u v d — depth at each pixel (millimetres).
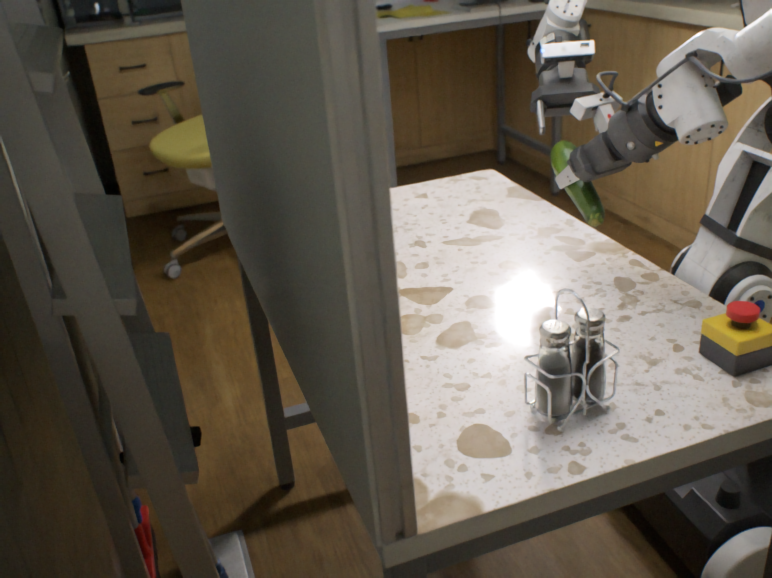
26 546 847
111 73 3566
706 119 1022
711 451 902
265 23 728
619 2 3012
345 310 673
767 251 1420
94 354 813
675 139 1106
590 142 1183
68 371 841
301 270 842
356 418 733
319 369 874
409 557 802
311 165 674
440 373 1058
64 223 748
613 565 1649
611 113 1194
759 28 947
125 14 3518
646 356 1055
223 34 1011
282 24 659
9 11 1005
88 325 798
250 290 1688
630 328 1125
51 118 1074
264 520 1855
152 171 3809
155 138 3134
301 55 618
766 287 1401
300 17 593
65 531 1076
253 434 2166
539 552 1697
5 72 679
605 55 3216
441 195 1692
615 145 1143
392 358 692
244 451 2100
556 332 876
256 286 1303
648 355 1057
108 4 3950
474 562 1687
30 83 699
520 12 3214
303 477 1985
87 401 864
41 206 735
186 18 1424
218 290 3023
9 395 933
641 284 1245
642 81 3027
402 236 1502
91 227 999
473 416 964
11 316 1052
